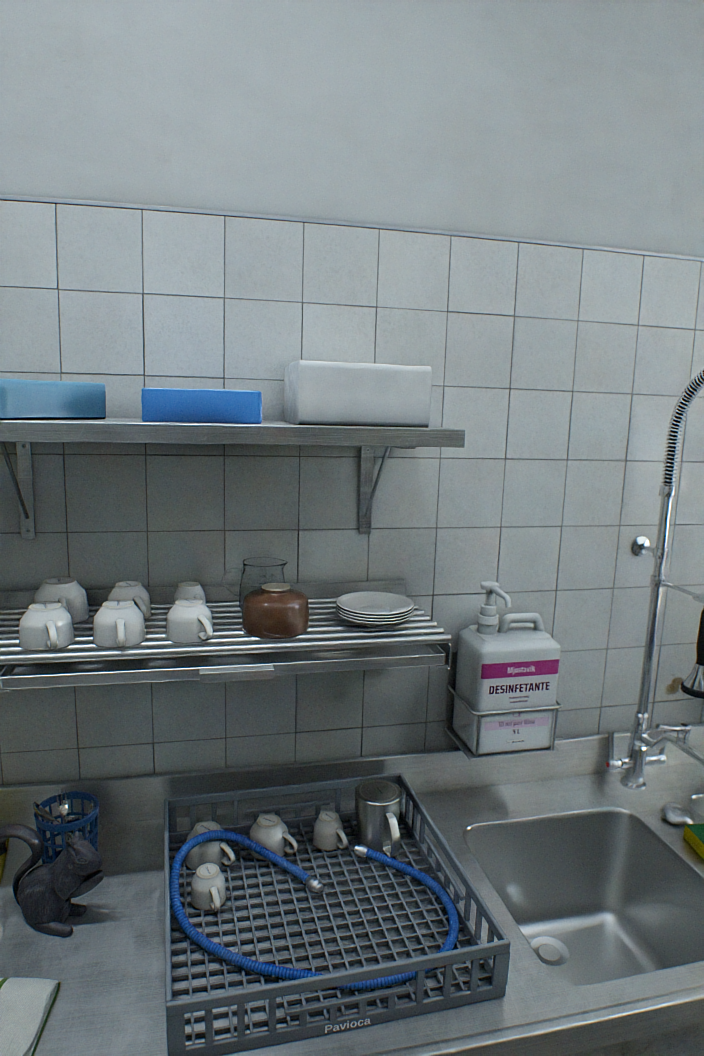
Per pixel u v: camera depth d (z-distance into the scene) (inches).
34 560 51.05
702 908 50.45
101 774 55.13
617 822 59.81
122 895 47.26
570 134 54.64
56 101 46.21
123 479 51.46
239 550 54.40
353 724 59.33
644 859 57.30
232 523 53.89
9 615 48.90
